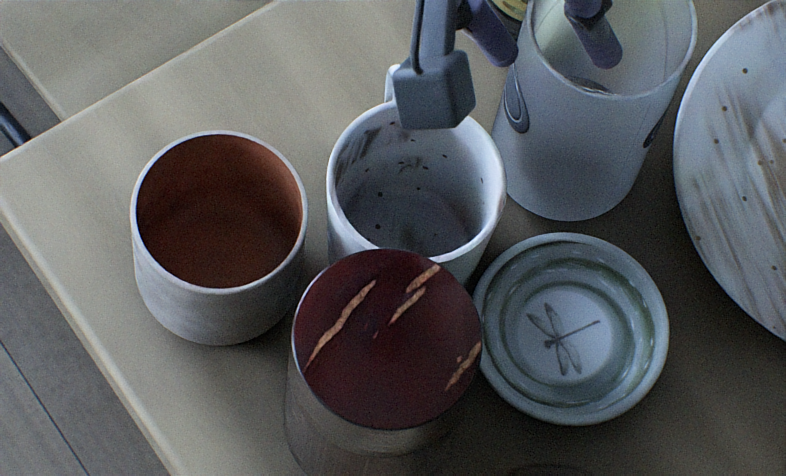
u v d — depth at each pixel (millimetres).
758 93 1132
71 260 1082
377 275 964
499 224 1106
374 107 1023
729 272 1086
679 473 1068
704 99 1120
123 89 1117
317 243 1095
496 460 1063
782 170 1121
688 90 1119
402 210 1098
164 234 1088
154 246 1085
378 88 1128
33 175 1096
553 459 1065
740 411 1081
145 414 1058
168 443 1053
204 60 1126
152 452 1814
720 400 1083
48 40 1437
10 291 1854
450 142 1048
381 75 1131
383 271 965
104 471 1805
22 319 1846
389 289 962
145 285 1037
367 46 1136
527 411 1048
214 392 1064
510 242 1103
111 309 1074
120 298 1077
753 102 1130
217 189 1089
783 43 1138
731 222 1101
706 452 1072
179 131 1111
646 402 1079
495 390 1052
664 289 1101
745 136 1124
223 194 1092
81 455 1808
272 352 1073
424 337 955
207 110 1116
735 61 1130
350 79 1128
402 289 962
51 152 1101
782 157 1124
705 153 1111
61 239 1085
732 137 1121
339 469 1010
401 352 951
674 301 1099
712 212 1100
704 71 1123
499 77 1136
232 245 1090
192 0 1456
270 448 1056
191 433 1055
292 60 1130
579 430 1071
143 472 1807
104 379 1833
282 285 1023
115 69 1433
